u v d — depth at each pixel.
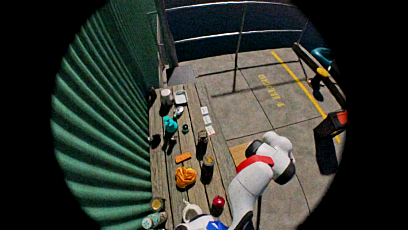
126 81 0.899
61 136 0.314
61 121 0.334
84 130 0.425
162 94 1.158
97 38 0.599
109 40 0.711
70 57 0.391
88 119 0.467
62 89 0.344
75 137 0.386
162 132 1.103
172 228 0.744
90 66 0.519
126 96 0.840
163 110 1.222
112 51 0.755
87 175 0.388
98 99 0.544
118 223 0.474
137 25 1.406
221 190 0.853
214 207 0.800
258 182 0.420
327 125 1.565
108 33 0.720
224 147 1.008
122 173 0.626
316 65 2.505
